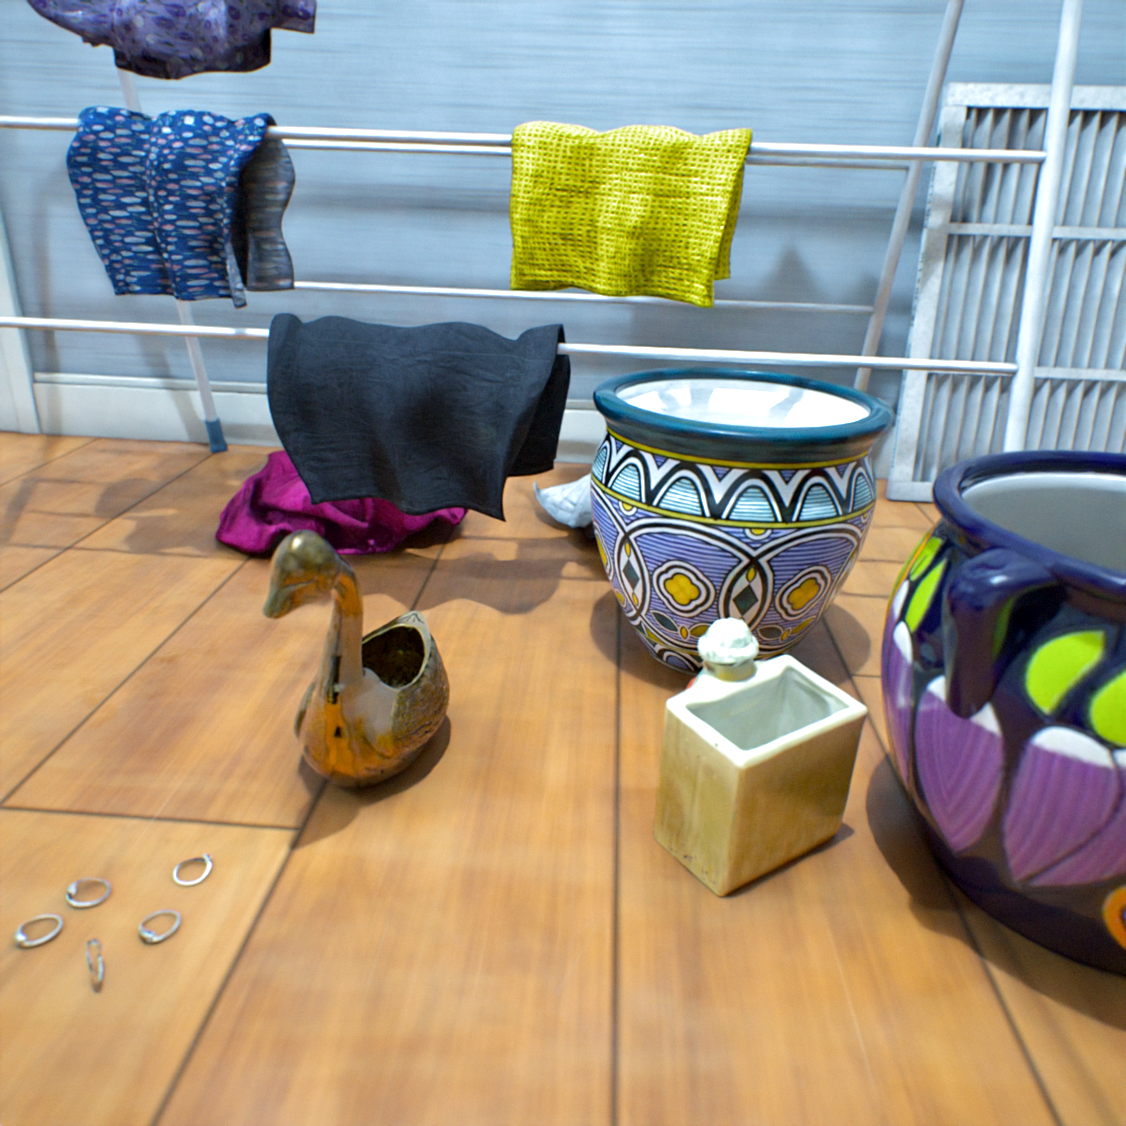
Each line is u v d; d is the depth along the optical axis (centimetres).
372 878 50.8
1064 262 109.1
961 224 108.0
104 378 129.0
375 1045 41.1
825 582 66.0
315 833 54.1
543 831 55.0
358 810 56.2
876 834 55.8
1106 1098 39.9
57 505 105.0
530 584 88.8
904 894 51.1
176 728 63.8
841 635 80.8
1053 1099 39.8
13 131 117.5
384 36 110.0
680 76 109.4
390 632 65.9
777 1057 41.2
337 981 44.3
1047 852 42.0
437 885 50.5
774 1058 41.1
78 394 129.6
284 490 94.6
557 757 62.1
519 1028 42.1
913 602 47.7
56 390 129.6
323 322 75.0
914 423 114.0
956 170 106.5
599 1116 38.3
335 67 111.8
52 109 116.1
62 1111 37.8
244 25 70.4
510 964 45.5
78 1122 37.4
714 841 49.5
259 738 63.0
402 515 93.8
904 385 113.5
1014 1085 40.4
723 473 61.3
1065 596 39.8
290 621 79.7
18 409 130.8
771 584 64.0
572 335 122.6
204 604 82.3
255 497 101.5
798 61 107.9
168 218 74.1
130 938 46.3
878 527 107.5
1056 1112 39.2
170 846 52.7
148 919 47.4
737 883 50.4
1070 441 113.7
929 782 47.2
